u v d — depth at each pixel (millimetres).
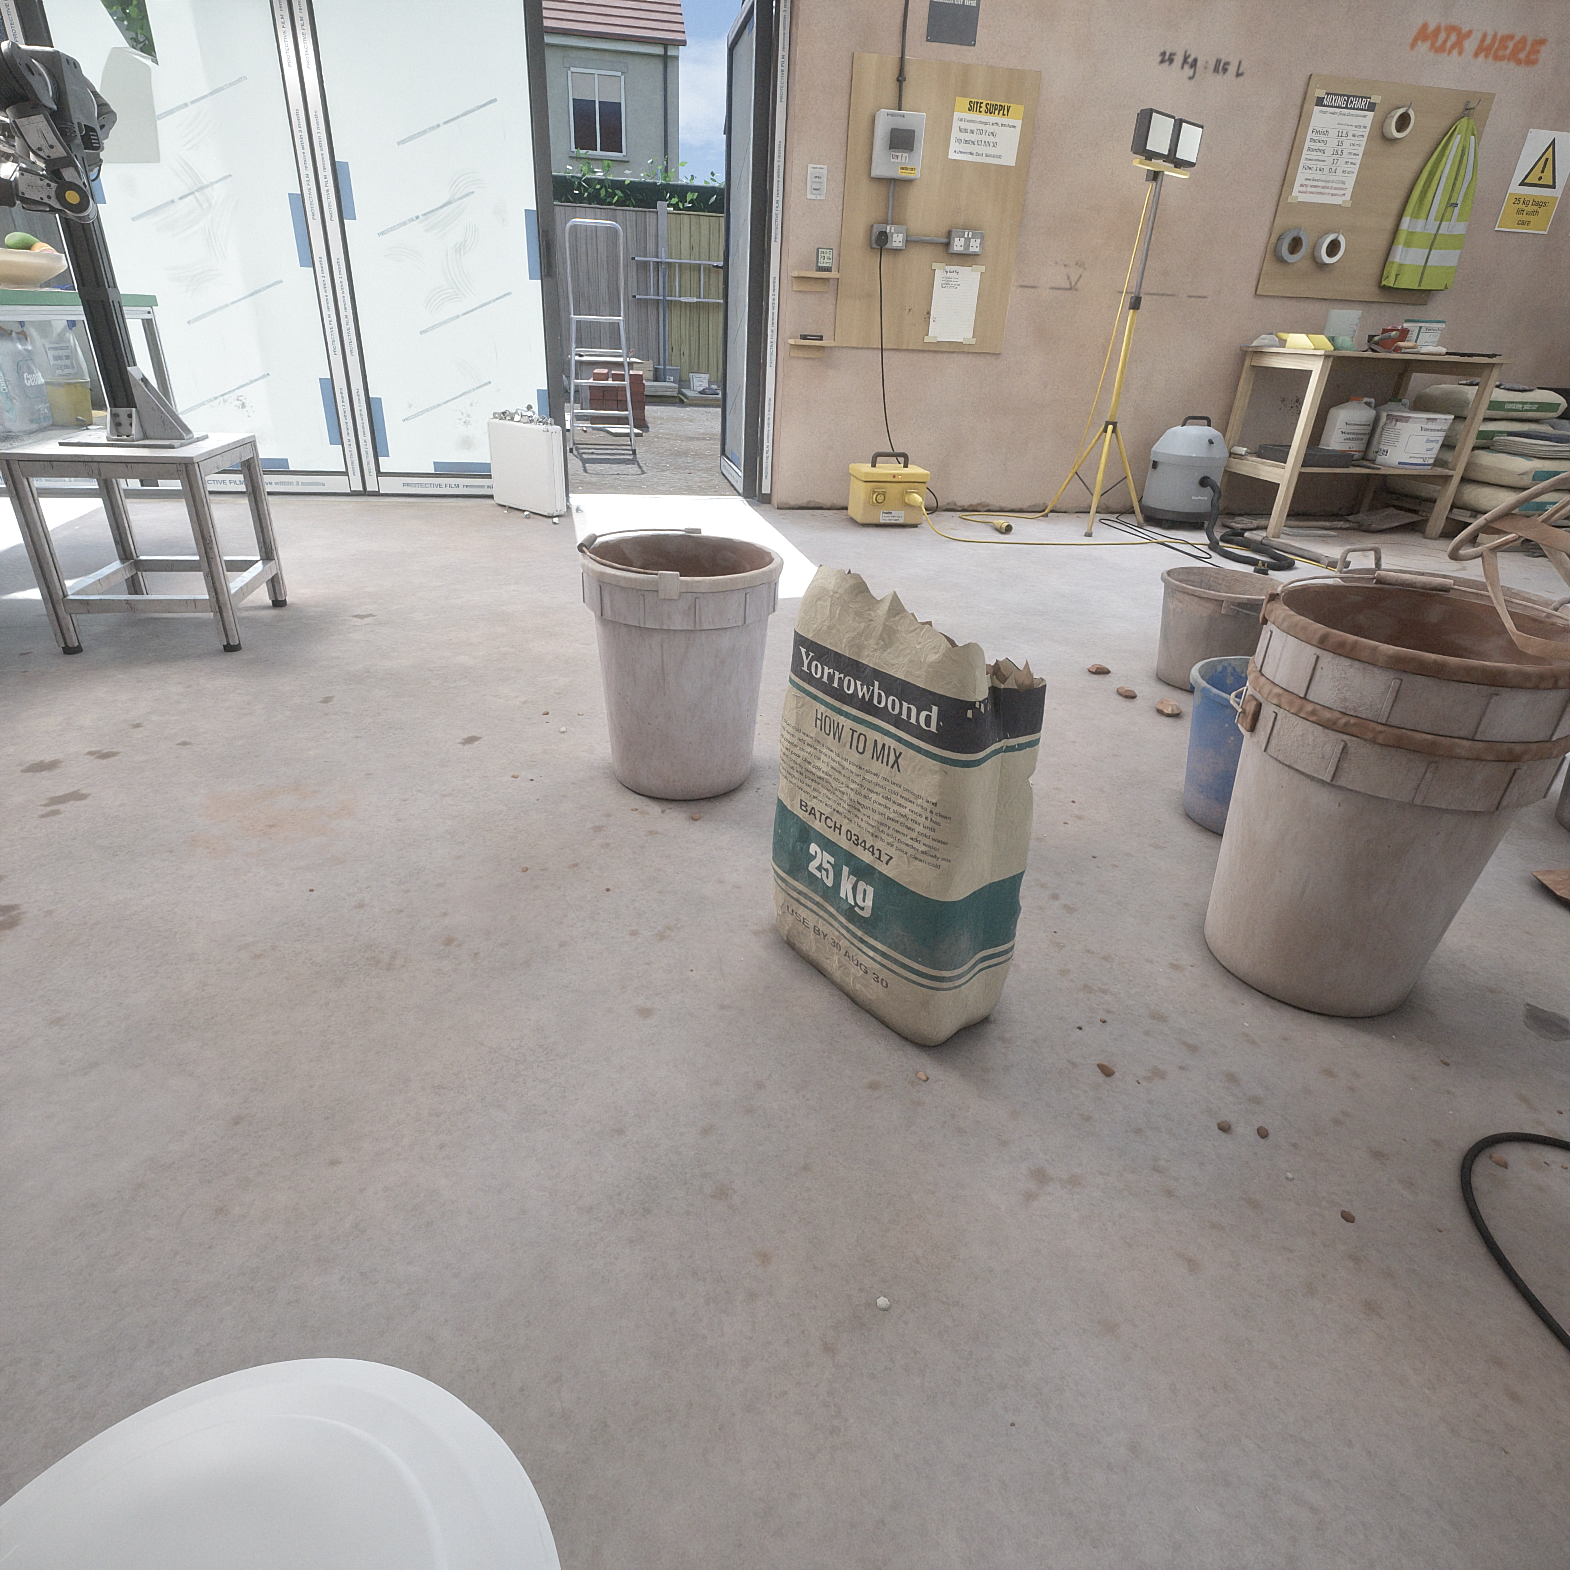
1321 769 1094
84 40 3354
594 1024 1160
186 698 2033
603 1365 785
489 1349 793
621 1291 845
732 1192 946
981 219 3956
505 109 3662
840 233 3902
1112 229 4083
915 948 1081
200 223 3657
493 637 2502
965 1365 799
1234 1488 722
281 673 2193
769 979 1255
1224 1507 710
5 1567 310
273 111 3539
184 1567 309
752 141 3908
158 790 1653
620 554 1726
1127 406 4459
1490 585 1060
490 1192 933
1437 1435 764
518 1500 351
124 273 3687
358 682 2163
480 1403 753
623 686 1614
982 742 968
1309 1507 713
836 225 3885
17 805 1583
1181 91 3883
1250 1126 1057
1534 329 4645
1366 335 4506
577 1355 792
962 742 962
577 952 1289
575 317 5678
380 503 4092
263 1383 378
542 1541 342
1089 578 3418
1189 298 4277
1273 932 1227
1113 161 3959
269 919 1326
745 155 4211
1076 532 4207
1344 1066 1152
